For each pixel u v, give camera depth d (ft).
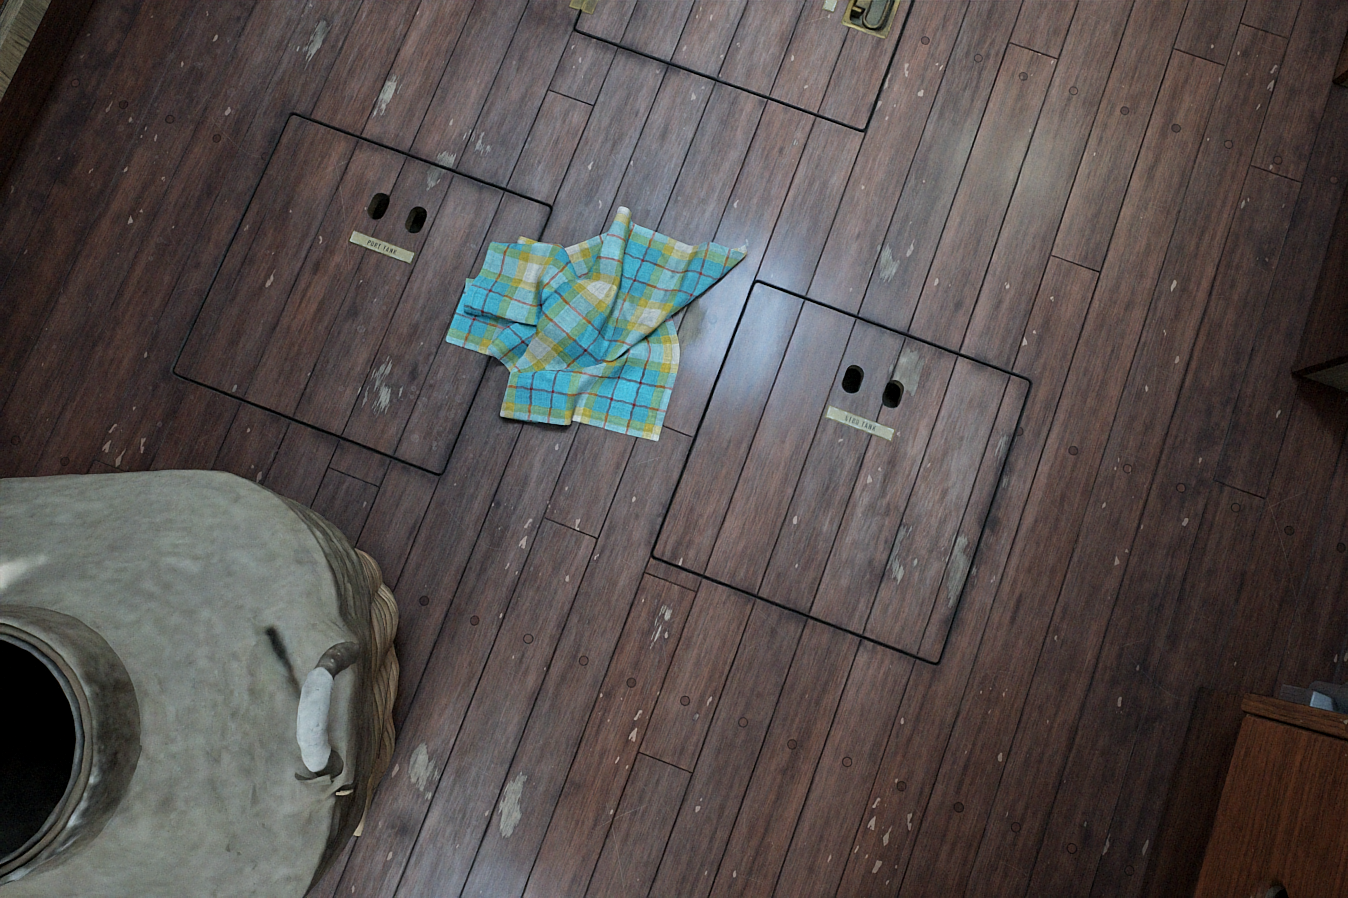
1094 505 3.442
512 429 3.486
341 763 2.322
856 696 3.349
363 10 3.723
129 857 2.126
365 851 3.278
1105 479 3.456
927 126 3.650
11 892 2.101
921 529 3.433
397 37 3.706
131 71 3.688
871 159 3.631
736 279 3.565
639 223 3.597
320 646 2.359
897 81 3.676
